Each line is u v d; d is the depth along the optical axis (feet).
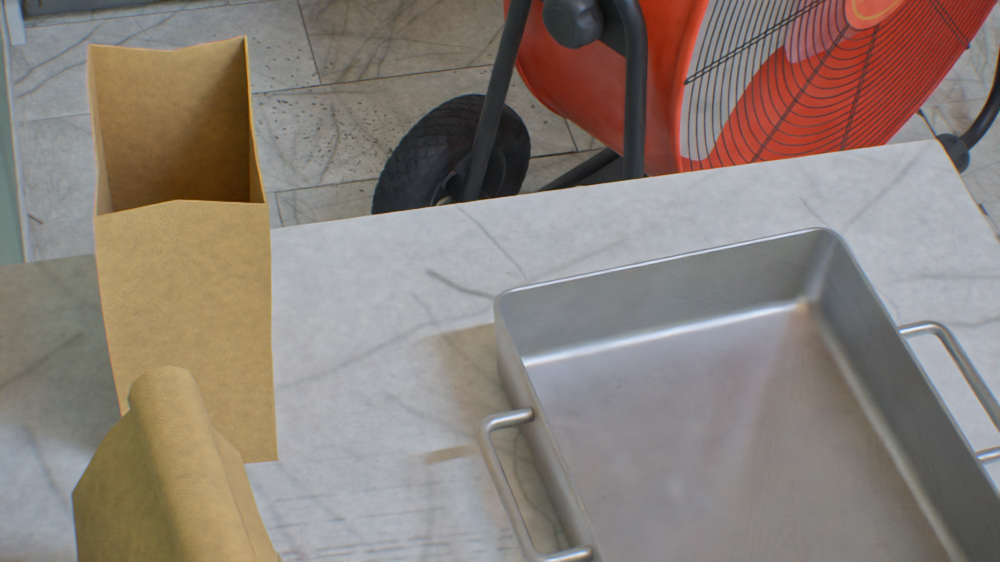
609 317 3.049
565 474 2.695
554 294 2.973
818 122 7.012
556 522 2.842
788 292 3.149
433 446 2.932
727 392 3.026
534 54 6.023
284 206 7.097
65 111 7.404
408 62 7.715
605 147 7.415
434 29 7.872
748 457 2.935
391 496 2.861
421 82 7.632
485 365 3.053
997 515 2.711
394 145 7.362
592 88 5.872
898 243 3.297
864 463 2.939
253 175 2.757
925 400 2.860
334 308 3.123
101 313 3.090
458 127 6.447
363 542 2.799
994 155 7.497
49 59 7.616
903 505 2.885
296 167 7.248
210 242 2.545
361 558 2.779
